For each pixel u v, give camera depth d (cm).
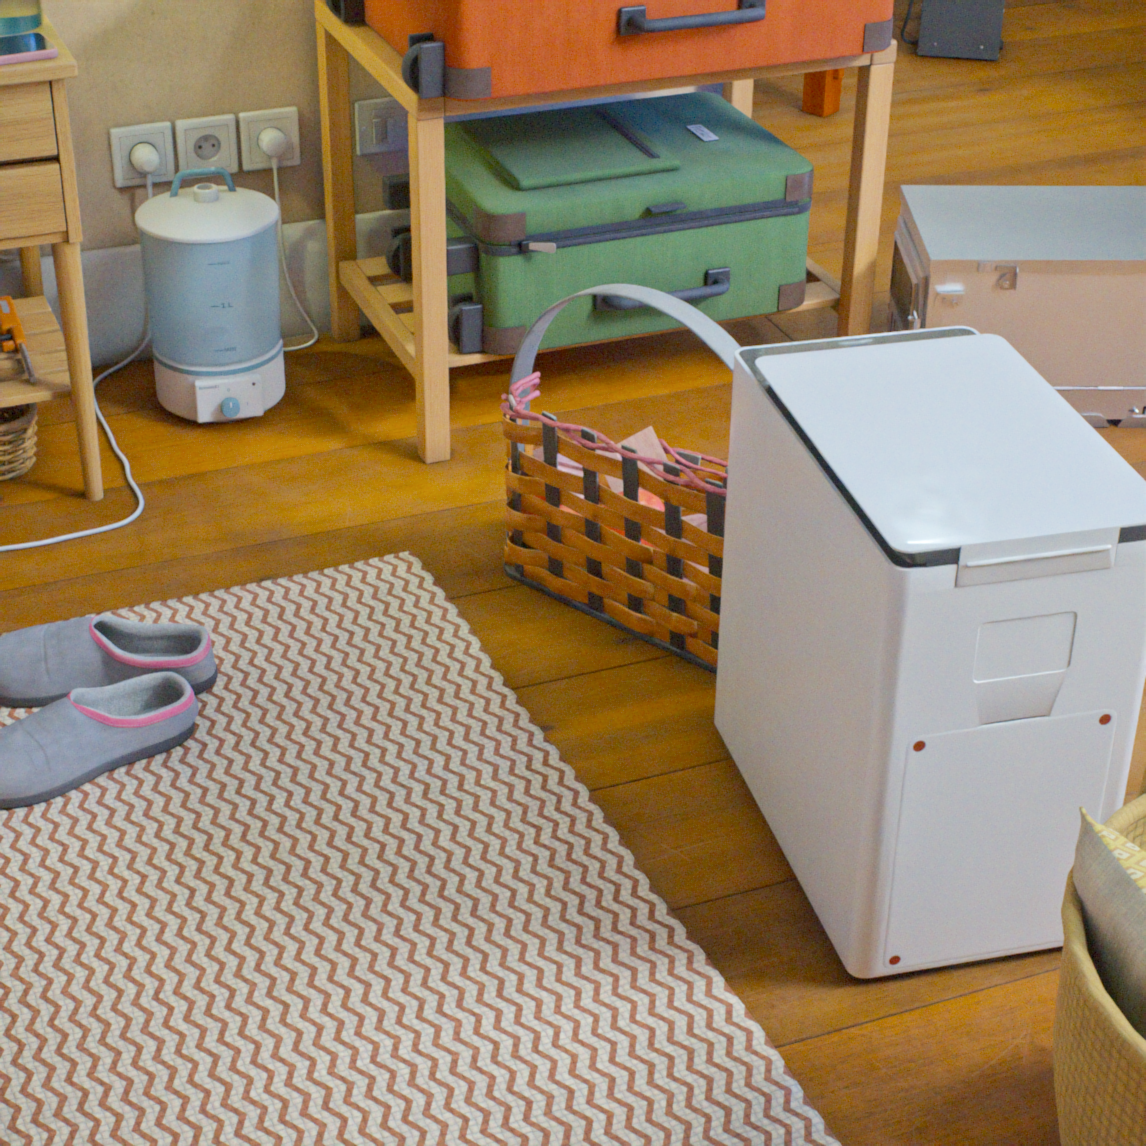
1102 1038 155.6
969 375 205.0
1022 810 194.6
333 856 215.9
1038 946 203.9
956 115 407.6
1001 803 193.6
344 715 236.7
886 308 332.0
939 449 192.2
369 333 322.2
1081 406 297.0
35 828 219.1
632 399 304.7
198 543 269.1
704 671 246.0
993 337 212.3
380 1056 191.9
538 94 267.5
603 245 283.3
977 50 434.1
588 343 292.1
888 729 186.2
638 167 285.6
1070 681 188.3
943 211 299.4
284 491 280.7
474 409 301.3
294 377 309.3
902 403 199.8
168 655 242.8
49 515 274.7
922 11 432.1
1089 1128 160.3
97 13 288.9
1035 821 195.7
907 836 192.8
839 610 191.7
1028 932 202.7
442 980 200.5
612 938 205.2
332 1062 191.2
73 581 261.1
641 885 211.8
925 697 185.2
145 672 236.7
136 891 210.9
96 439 274.3
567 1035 194.5
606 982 200.3
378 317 298.0
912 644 182.0
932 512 182.4
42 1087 187.7
